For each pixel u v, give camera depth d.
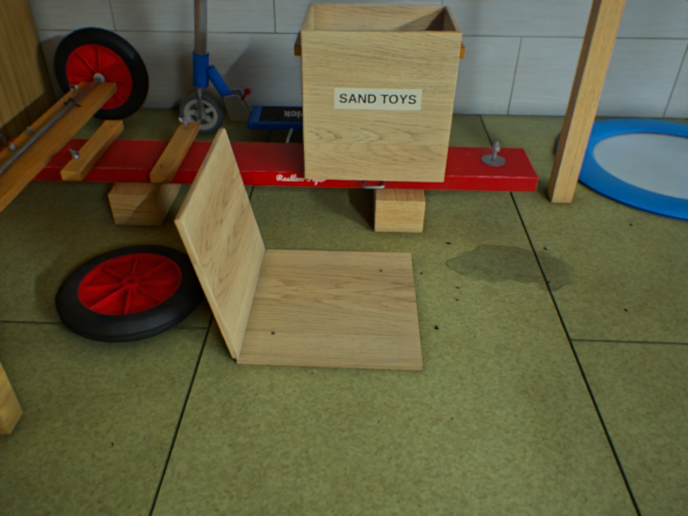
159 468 0.786
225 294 0.911
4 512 0.735
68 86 1.625
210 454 0.803
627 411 0.863
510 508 0.740
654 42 1.621
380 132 1.138
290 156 1.288
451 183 1.229
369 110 1.114
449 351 0.962
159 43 1.685
